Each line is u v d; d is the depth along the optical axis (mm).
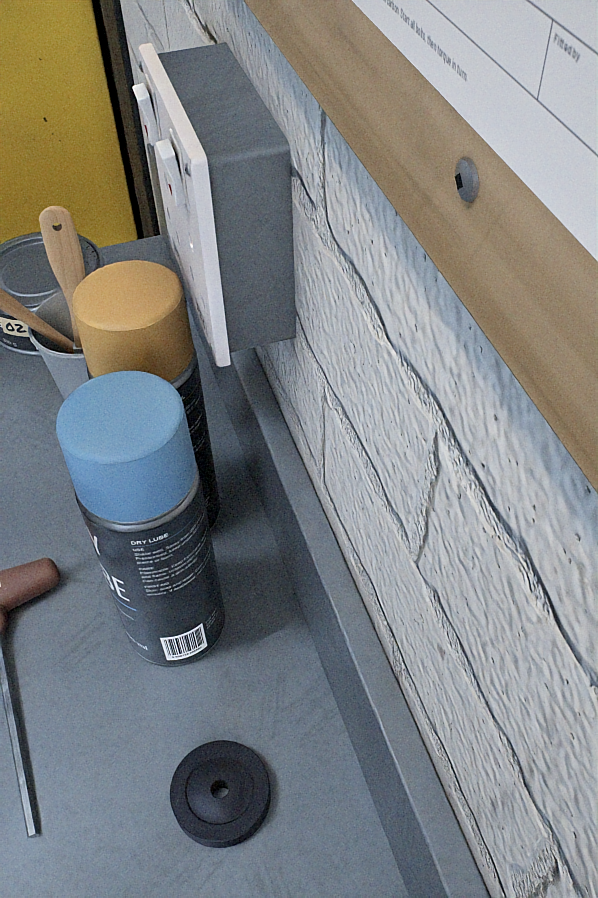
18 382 707
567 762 240
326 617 469
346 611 443
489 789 318
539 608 232
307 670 529
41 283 716
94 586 574
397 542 355
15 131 1113
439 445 277
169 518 420
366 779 477
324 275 360
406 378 291
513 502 231
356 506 410
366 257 300
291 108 344
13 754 491
